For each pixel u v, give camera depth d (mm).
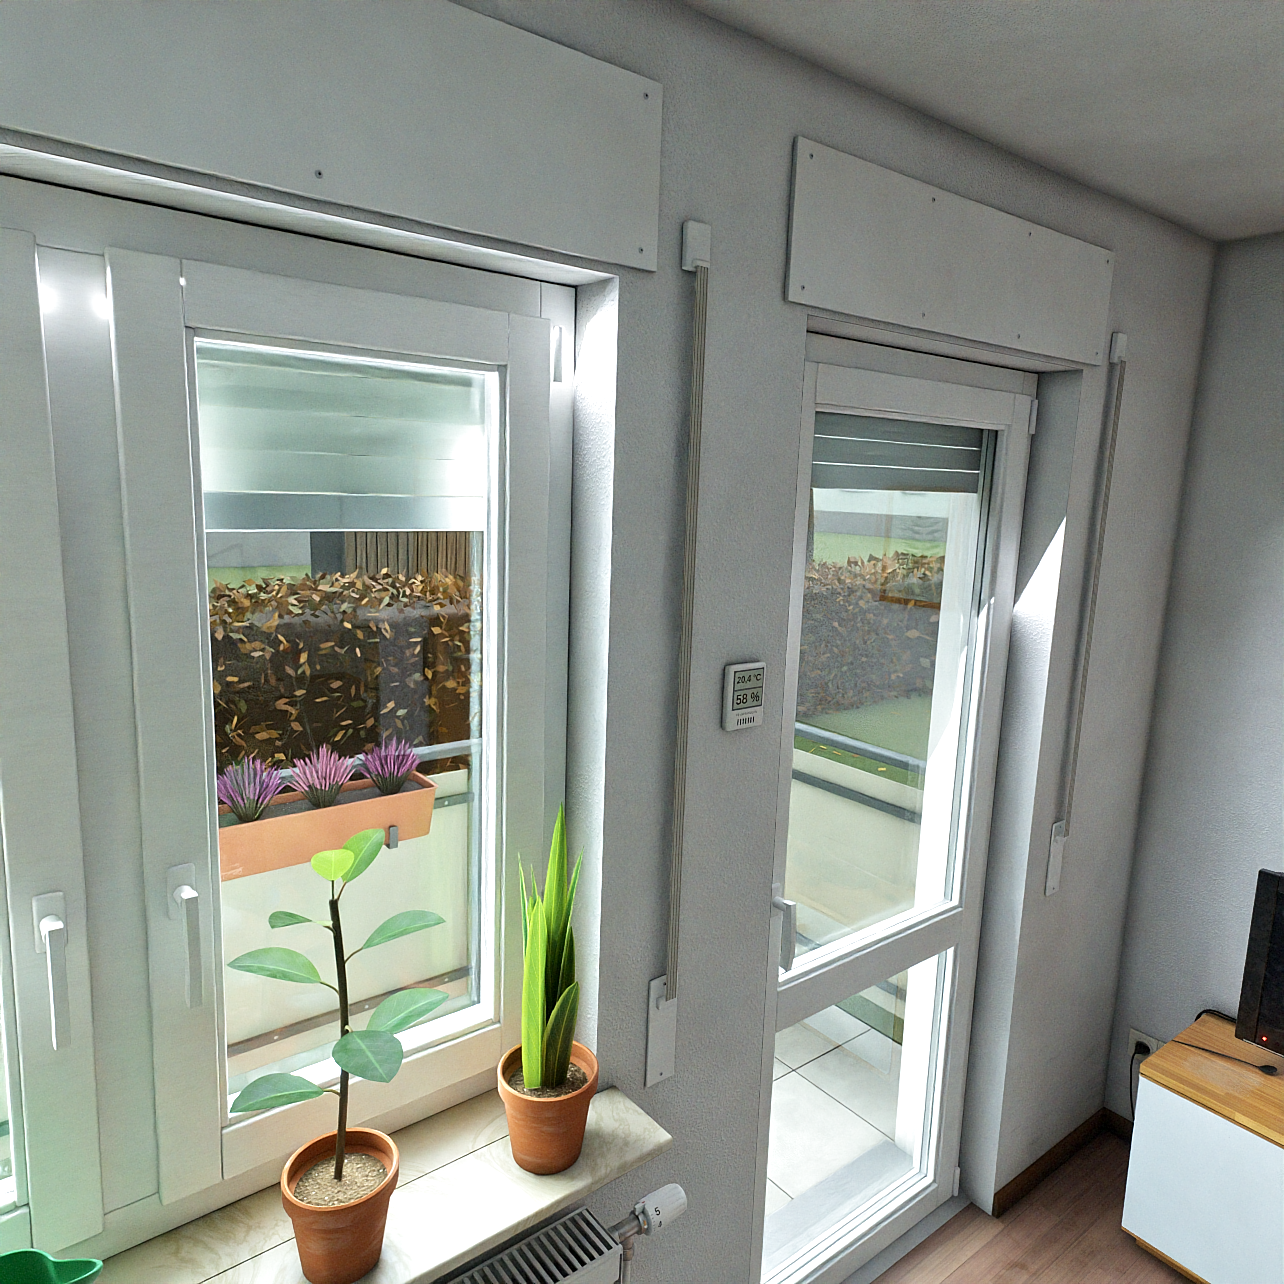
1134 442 2245
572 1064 1369
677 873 1474
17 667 972
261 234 1070
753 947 1656
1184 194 1978
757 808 1605
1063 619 2168
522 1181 1282
